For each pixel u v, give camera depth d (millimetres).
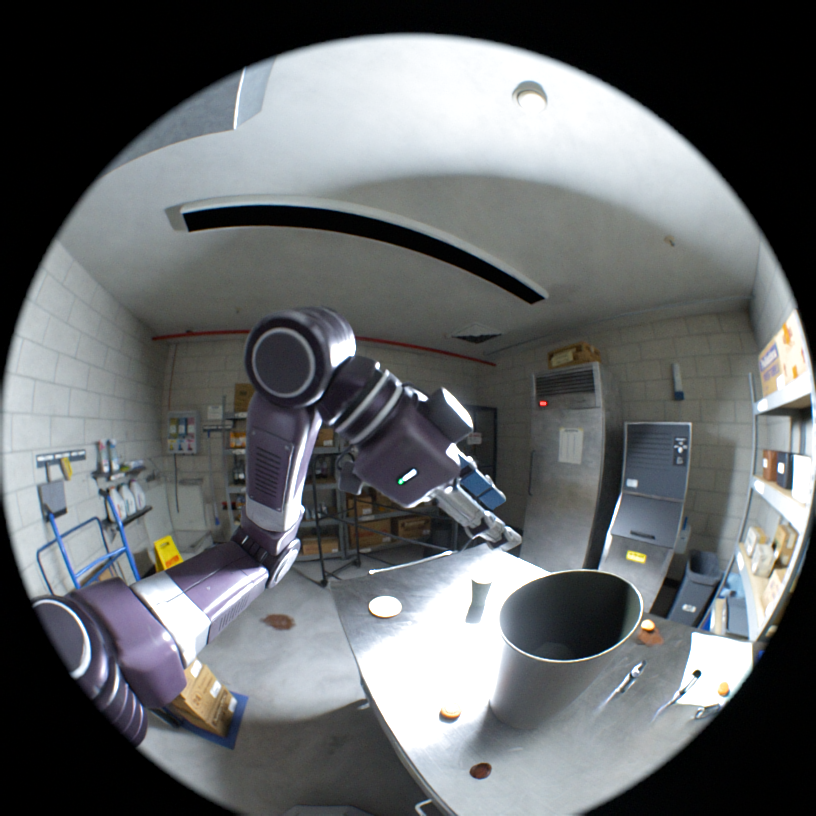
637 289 959
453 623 544
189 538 1900
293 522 256
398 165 510
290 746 323
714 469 806
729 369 579
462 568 857
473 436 3115
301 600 1605
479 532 199
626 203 356
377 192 672
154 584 95
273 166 380
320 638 1207
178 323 1401
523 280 1263
